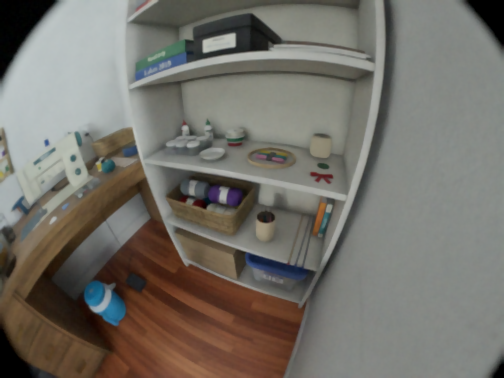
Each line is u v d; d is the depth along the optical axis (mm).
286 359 631
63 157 391
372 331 163
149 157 612
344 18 308
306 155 597
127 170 593
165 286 928
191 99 686
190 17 388
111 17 359
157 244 1195
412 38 111
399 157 222
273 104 598
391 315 140
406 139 197
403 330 106
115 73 691
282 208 875
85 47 357
